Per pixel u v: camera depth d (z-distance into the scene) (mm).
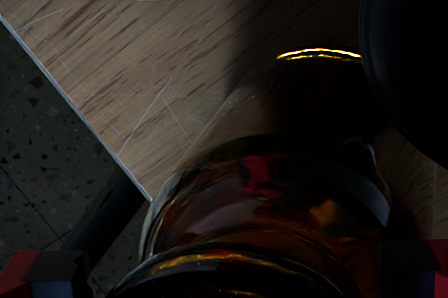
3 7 293
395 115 164
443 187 277
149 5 280
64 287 167
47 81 1146
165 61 285
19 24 293
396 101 161
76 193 1197
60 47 293
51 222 1224
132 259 1213
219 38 278
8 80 1160
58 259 175
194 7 276
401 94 160
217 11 275
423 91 161
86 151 1169
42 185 1206
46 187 1205
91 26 287
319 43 271
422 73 159
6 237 1253
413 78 160
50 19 290
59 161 1185
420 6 156
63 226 1222
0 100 1174
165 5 278
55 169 1191
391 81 160
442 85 159
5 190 1224
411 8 156
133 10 282
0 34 1138
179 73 286
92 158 1171
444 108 160
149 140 297
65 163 1184
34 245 1246
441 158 162
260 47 276
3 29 1134
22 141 1188
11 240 1252
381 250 175
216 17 276
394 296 165
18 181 1213
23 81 1155
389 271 165
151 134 296
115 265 1224
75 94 298
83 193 1194
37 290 167
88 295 183
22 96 1163
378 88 169
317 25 269
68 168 1186
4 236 1253
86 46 290
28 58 1141
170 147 296
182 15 278
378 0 158
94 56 291
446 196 278
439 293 162
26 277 168
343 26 267
